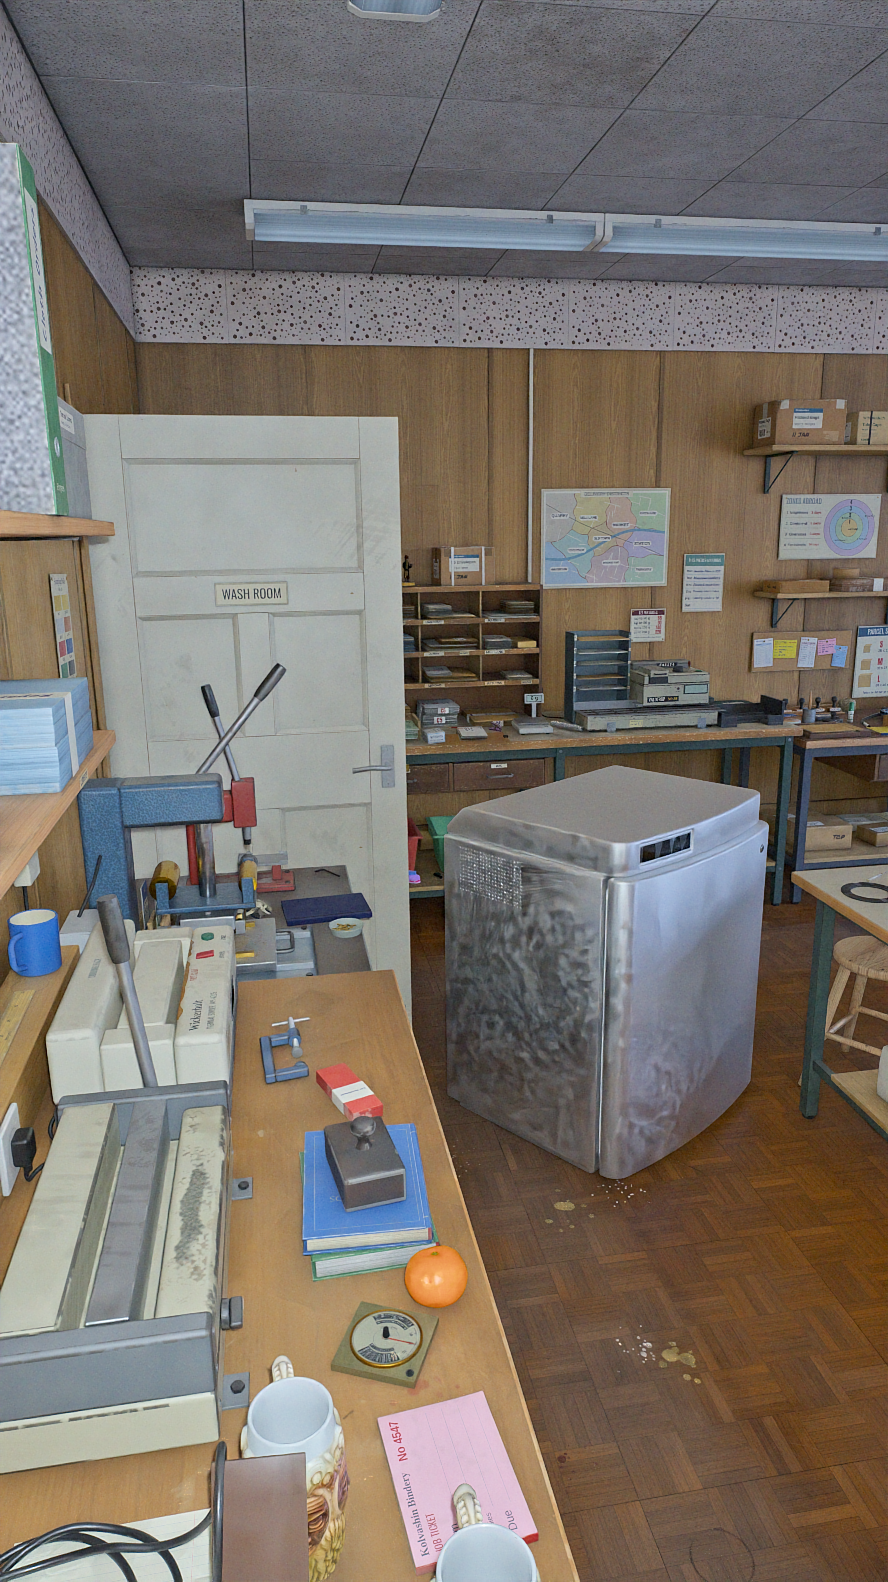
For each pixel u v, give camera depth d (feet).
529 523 15.472
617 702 15.033
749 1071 10.214
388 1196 3.847
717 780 17.165
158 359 14.092
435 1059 11.086
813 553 16.400
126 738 9.714
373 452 9.534
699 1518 5.881
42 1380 2.863
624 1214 8.516
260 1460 2.455
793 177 10.647
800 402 14.889
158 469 9.219
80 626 8.834
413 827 15.171
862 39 7.679
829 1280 7.733
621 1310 7.465
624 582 15.996
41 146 8.103
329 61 7.902
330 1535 2.582
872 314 15.605
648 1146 8.890
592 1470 6.192
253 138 9.402
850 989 12.631
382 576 9.836
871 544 16.543
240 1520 2.423
